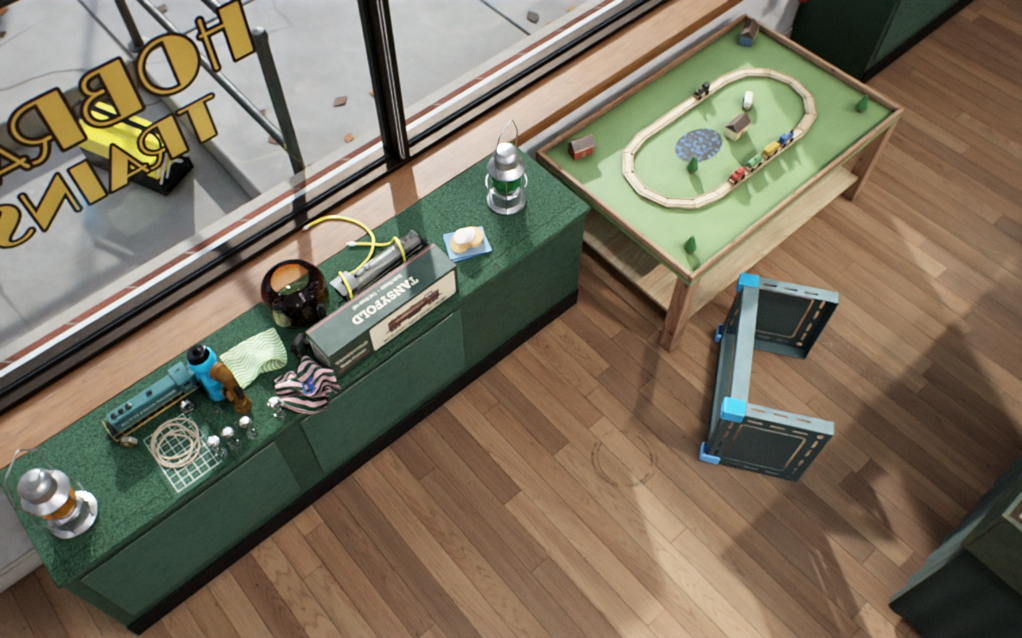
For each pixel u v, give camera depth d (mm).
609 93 3267
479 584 2674
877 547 2708
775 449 2689
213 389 2332
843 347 3124
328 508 2826
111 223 3544
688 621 2596
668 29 3265
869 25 3664
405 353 2595
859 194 3520
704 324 3195
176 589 2596
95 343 2504
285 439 2453
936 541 2715
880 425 2945
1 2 3408
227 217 2828
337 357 2352
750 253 3206
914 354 3100
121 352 2507
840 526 2749
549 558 2714
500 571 2695
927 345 3120
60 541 2189
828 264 3337
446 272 2468
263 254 2700
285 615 2635
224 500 2432
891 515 2765
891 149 3671
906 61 3981
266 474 2499
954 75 3920
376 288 2441
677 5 3344
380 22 2361
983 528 2002
